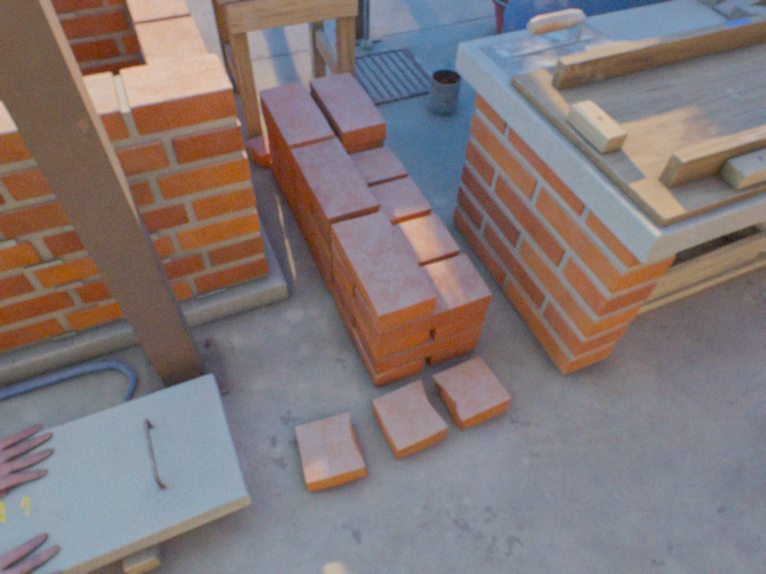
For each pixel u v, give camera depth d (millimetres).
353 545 974
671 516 1022
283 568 947
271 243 1426
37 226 933
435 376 1136
